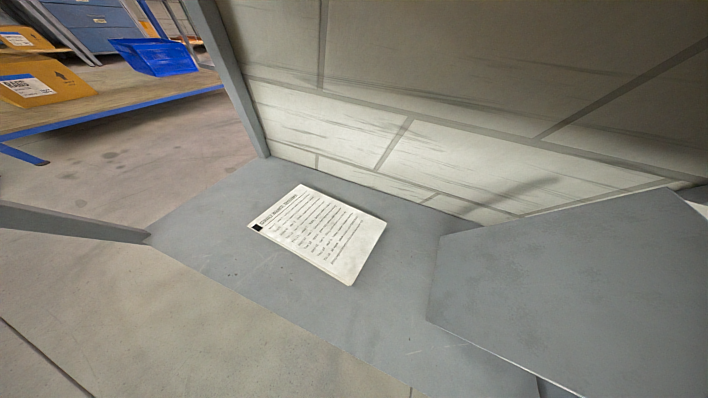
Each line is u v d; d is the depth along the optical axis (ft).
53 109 2.737
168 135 3.562
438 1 0.564
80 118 2.766
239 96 1.170
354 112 1.048
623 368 0.385
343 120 1.133
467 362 0.863
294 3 0.710
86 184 2.519
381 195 1.624
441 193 1.387
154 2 7.488
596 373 0.410
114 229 0.952
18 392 1.222
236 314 1.636
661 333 0.372
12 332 1.422
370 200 1.567
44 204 2.240
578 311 0.495
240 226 1.268
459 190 1.273
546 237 0.688
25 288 1.627
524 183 1.014
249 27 0.860
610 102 0.607
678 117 0.577
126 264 1.844
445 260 1.132
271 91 1.160
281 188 1.570
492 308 0.700
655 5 0.436
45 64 2.644
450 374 0.827
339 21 0.706
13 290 1.609
